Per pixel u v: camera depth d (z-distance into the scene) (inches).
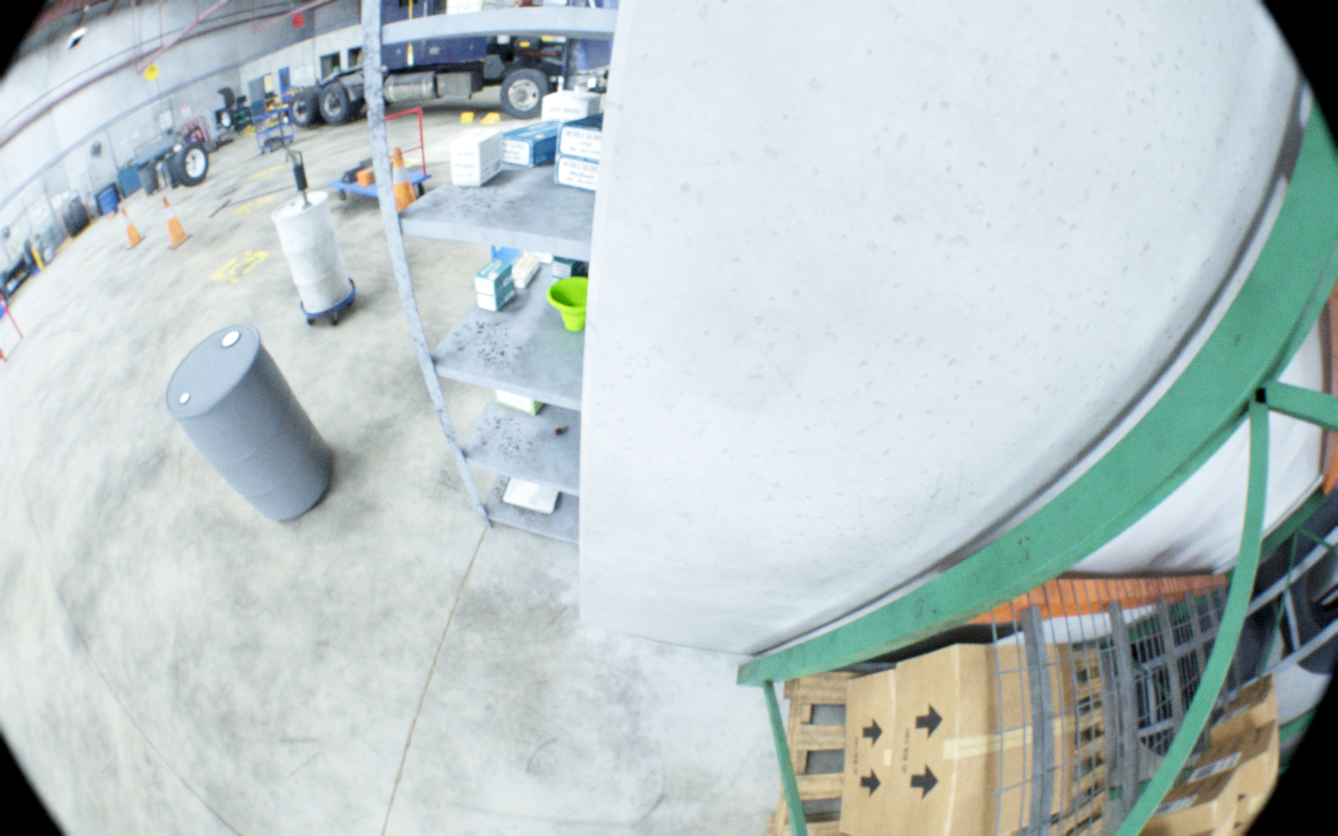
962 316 10.91
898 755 29.31
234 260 96.79
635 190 10.45
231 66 297.15
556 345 37.65
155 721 17.55
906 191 8.77
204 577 38.48
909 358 12.60
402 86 222.79
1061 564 12.86
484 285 37.47
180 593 34.43
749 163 9.33
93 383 47.93
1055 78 4.84
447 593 51.07
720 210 10.47
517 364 35.29
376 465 61.80
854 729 39.12
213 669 30.04
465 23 13.72
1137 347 8.90
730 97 8.15
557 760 38.90
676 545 26.21
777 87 7.72
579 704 44.59
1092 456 13.50
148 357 61.49
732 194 10.06
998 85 5.79
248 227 113.99
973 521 19.12
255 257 99.19
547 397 33.98
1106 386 10.65
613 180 10.32
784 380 14.49
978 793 19.06
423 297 93.51
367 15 12.40
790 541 23.40
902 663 37.09
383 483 59.97
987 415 13.52
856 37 6.28
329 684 37.18
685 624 42.14
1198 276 5.60
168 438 50.68
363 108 309.06
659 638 50.51
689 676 49.24
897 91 6.96
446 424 39.77
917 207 8.98
